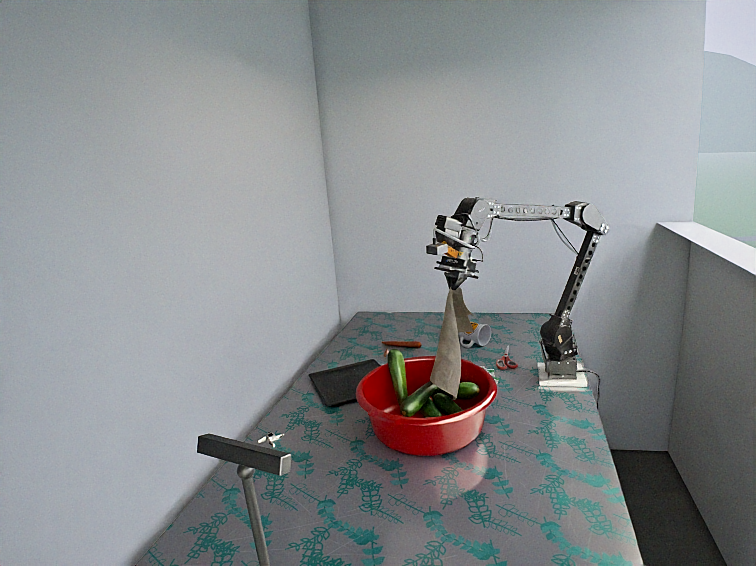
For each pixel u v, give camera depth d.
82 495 0.935
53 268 0.885
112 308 1.030
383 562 0.959
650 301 2.216
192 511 1.138
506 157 2.171
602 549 0.941
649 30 1.910
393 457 1.294
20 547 0.797
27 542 0.810
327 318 2.378
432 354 1.913
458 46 2.080
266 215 1.752
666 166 2.042
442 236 1.334
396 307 2.486
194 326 1.322
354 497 1.153
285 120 1.916
